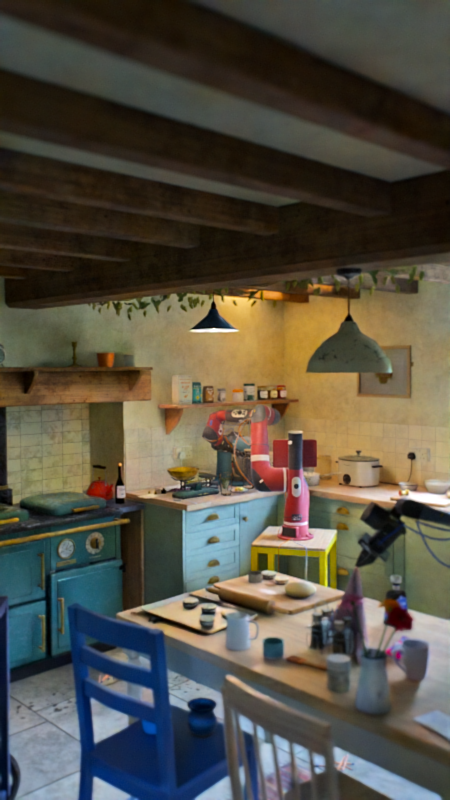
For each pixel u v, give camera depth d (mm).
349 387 5410
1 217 2431
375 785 3085
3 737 2847
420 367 4979
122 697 2304
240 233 2840
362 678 2073
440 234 2229
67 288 3743
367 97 1501
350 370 2481
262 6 1207
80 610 2393
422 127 1641
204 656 2511
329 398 5547
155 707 2211
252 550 4105
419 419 4998
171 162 1755
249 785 2023
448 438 4837
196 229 2998
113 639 2278
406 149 1694
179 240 2939
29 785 3100
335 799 1762
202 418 5283
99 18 1066
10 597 3984
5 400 4223
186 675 2647
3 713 2843
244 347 5552
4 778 2854
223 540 4665
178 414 4939
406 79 1516
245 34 1263
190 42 1181
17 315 4281
